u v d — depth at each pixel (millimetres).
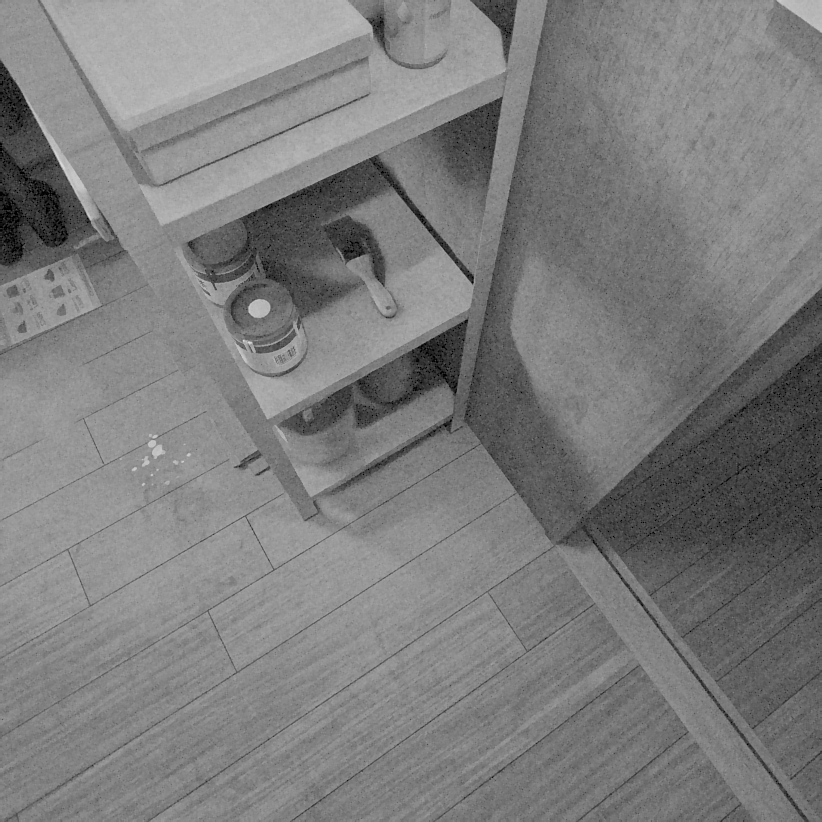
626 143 591
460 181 919
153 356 1601
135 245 530
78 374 1572
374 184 1119
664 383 732
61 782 1203
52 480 1461
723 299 584
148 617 1331
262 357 896
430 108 598
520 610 1335
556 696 1264
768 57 434
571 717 1248
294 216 1088
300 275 1035
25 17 357
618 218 655
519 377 1096
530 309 931
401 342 980
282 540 1400
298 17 536
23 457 1486
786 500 1435
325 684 1275
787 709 1252
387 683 1275
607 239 689
